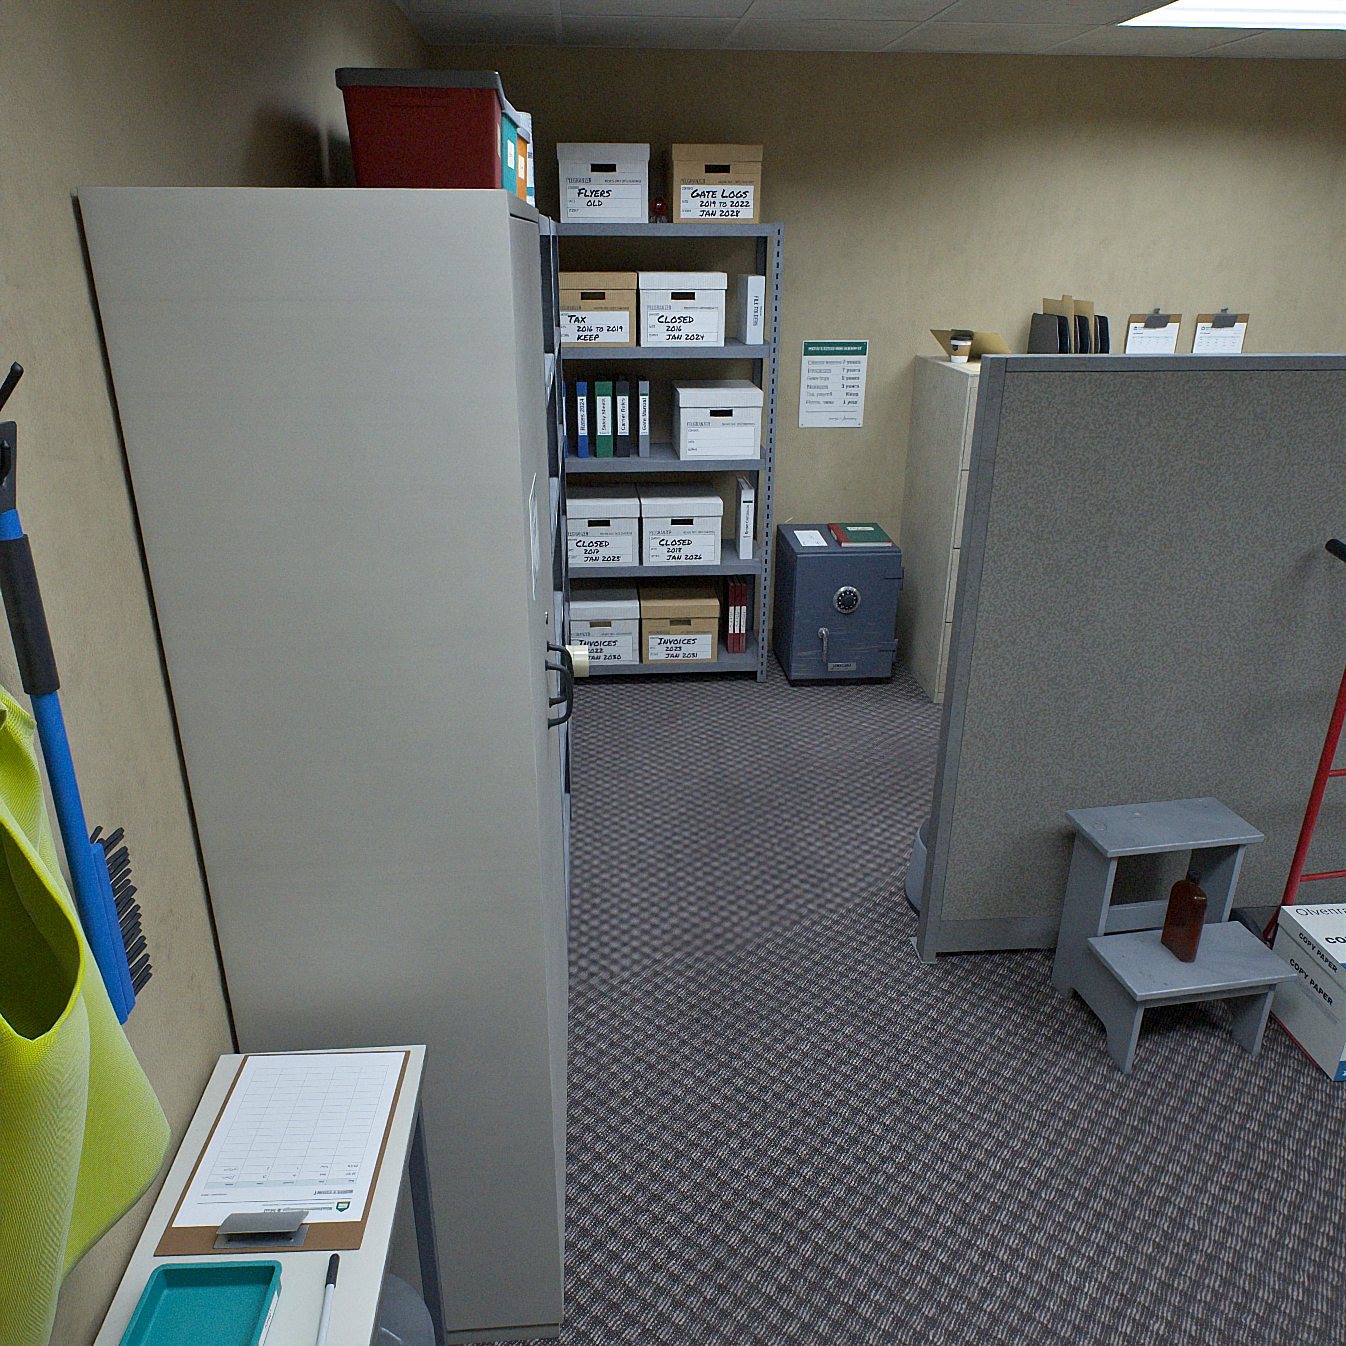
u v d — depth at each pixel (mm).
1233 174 4378
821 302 4446
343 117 2510
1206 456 2375
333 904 1504
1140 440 2350
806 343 4498
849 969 2823
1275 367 2307
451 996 1579
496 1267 1796
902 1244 2053
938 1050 2543
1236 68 4229
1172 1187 2178
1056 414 2313
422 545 1319
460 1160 1701
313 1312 1144
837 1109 2370
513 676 1394
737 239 4328
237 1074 1464
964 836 2706
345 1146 1348
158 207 1156
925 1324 1902
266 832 1453
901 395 4617
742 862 3303
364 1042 1599
